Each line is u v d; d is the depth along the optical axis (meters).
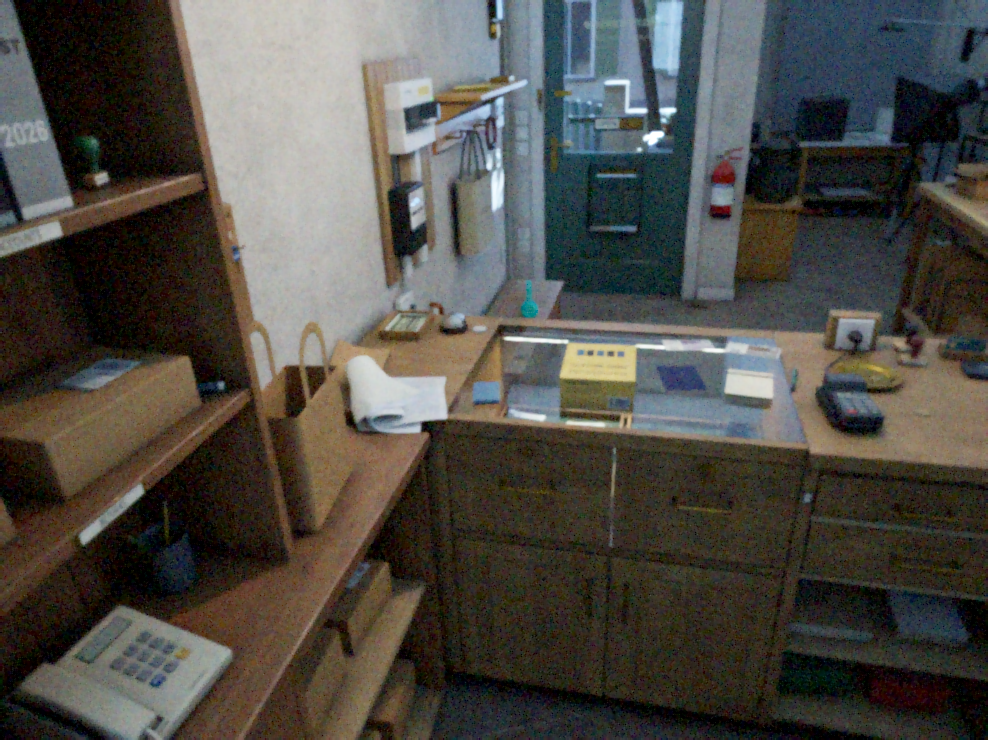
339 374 1.824
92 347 1.017
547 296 3.701
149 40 0.858
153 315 1.043
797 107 6.929
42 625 1.029
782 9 6.724
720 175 4.337
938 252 3.892
